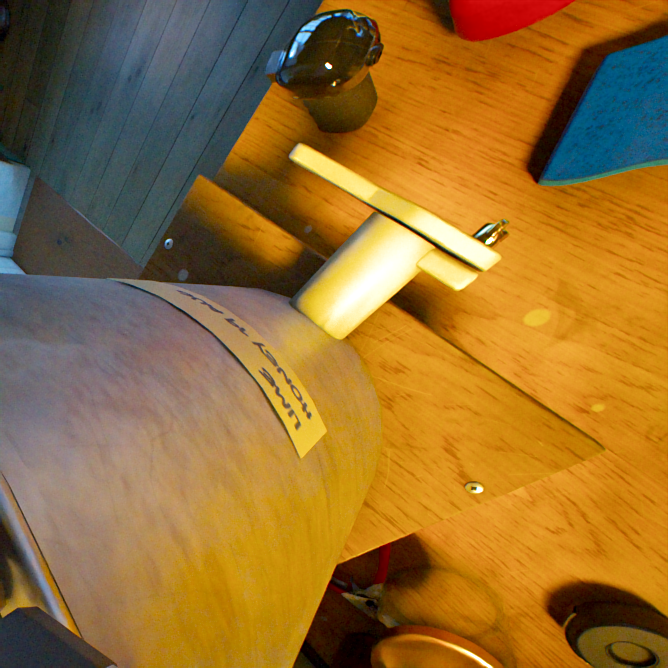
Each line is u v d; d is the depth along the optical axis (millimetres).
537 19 231
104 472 67
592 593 299
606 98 225
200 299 160
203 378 107
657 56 211
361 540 275
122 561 62
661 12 219
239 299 192
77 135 1366
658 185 234
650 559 275
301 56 240
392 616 404
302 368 160
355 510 189
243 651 80
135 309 121
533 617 327
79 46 1268
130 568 62
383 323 234
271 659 93
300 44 239
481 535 336
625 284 252
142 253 1312
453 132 285
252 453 103
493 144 274
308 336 196
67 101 1357
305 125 344
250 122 373
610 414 270
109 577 59
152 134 1177
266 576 92
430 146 295
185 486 80
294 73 245
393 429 244
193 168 1120
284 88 262
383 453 252
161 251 323
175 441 84
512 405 205
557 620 317
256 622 86
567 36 242
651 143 219
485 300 297
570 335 273
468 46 270
